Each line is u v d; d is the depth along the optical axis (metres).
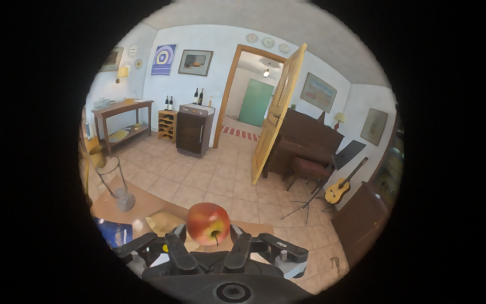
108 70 0.599
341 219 0.997
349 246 0.628
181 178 1.328
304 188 1.860
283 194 1.595
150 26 0.801
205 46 1.416
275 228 1.039
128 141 1.522
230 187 1.466
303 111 1.894
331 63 1.307
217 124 2.071
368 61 0.527
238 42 1.389
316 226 1.105
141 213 0.204
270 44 1.372
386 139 0.734
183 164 1.580
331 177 1.864
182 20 0.951
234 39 1.361
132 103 1.227
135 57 1.050
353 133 1.486
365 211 0.678
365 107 1.175
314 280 0.429
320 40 0.879
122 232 0.125
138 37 0.767
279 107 1.318
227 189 1.418
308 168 1.455
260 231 0.281
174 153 1.739
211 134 2.184
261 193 1.513
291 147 1.551
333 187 1.434
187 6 0.573
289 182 1.927
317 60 1.403
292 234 0.985
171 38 1.253
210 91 1.811
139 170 1.136
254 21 0.997
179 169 1.458
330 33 0.610
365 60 0.568
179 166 1.511
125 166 1.061
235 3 0.610
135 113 1.747
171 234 0.073
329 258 0.641
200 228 0.099
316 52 1.249
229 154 2.259
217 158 2.007
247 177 1.761
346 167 1.540
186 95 1.838
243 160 2.201
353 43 0.476
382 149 0.810
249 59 3.212
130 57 0.932
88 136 0.547
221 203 1.194
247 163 2.142
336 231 0.998
